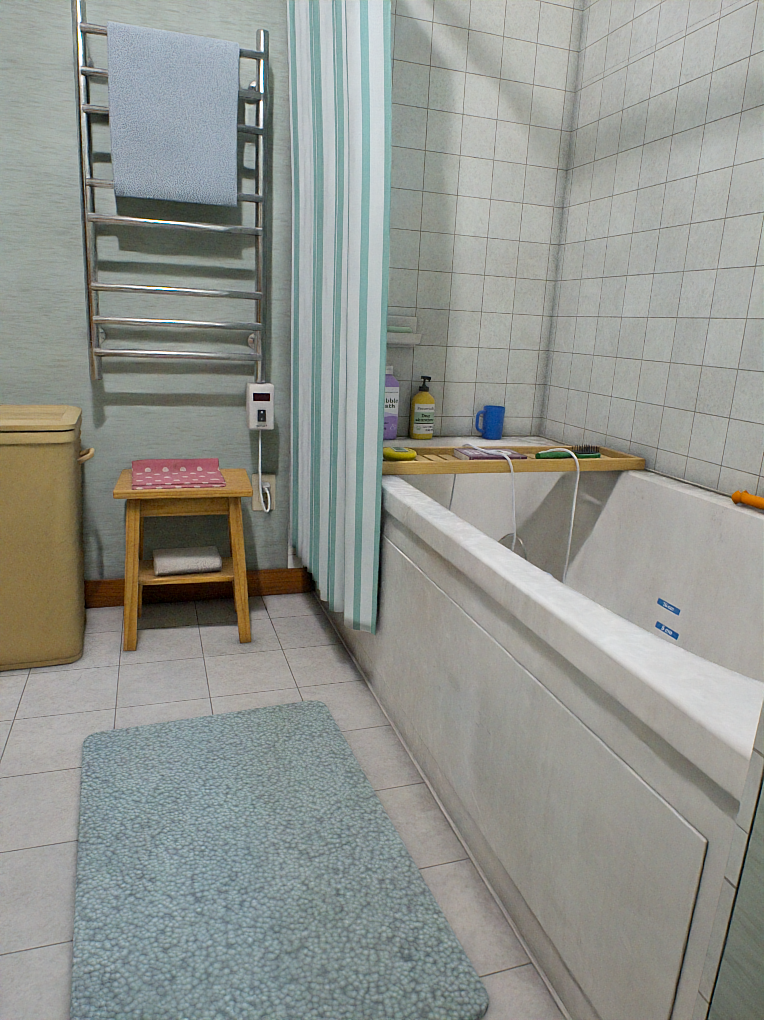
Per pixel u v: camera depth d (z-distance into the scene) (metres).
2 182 1.662
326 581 1.681
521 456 1.716
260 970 0.889
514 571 0.984
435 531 1.201
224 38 1.730
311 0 1.521
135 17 1.660
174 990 0.856
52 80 1.640
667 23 1.664
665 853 0.676
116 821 1.139
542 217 2.105
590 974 0.804
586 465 1.733
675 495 1.600
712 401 1.578
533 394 2.252
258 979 0.877
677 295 1.671
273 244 1.894
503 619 0.991
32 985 0.863
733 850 0.490
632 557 1.731
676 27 1.636
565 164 2.084
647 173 1.754
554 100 2.023
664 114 1.688
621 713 0.742
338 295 1.453
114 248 1.775
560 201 2.110
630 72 1.799
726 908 0.497
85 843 1.088
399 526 1.402
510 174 2.039
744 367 1.489
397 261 2.001
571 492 1.972
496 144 2.003
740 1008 0.487
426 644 1.271
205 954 0.908
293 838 1.124
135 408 1.892
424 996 0.866
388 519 1.467
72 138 1.684
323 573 1.680
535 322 2.188
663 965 0.683
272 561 2.131
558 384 2.178
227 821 1.154
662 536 1.636
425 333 2.084
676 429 1.691
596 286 1.974
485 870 1.074
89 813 1.154
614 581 1.783
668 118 1.675
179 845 1.095
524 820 0.943
